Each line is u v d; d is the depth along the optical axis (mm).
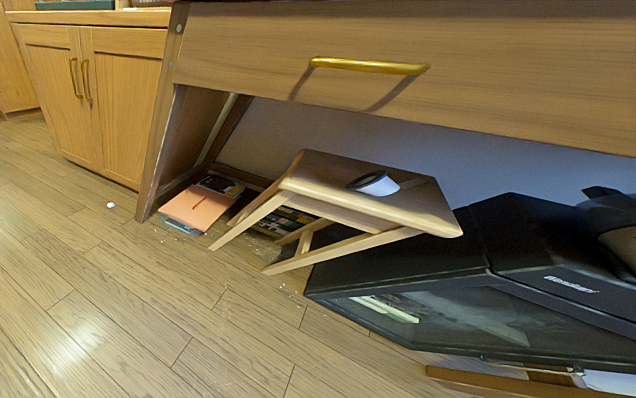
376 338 557
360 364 511
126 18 438
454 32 168
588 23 138
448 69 181
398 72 182
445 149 524
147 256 735
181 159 860
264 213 493
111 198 981
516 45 157
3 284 637
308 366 504
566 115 165
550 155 443
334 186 386
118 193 1014
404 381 488
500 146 472
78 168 1182
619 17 132
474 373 443
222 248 774
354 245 427
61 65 660
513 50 159
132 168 840
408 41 183
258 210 496
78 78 650
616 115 154
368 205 346
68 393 452
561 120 167
